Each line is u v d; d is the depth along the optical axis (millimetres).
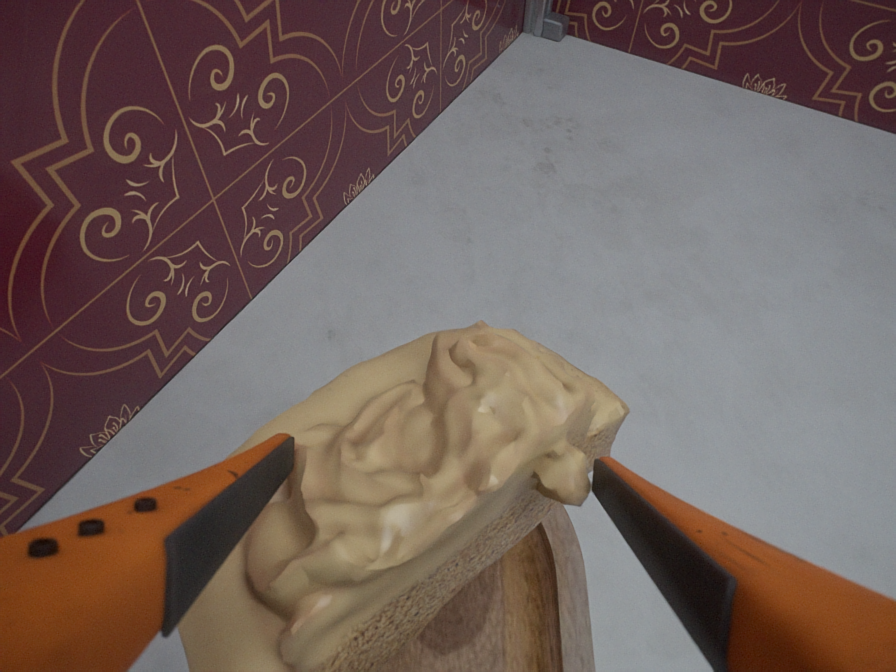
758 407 369
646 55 581
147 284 333
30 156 249
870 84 500
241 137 345
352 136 438
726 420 364
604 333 401
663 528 102
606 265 434
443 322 407
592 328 403
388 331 403
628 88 555
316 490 140
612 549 322
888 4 459
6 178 245
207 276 371
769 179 484
